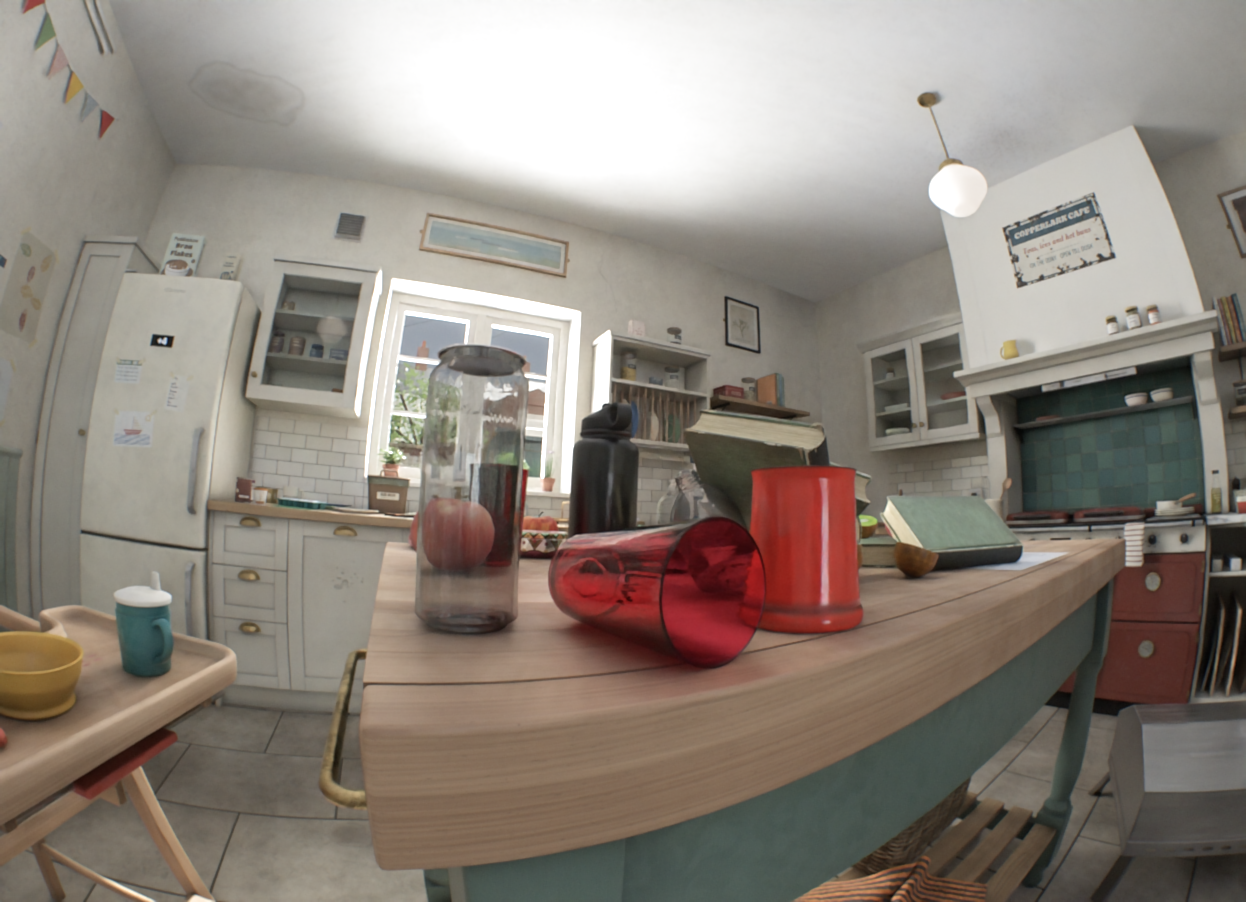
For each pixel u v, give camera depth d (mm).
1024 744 1323
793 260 3460
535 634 276
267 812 926
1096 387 1945
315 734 1485
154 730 266
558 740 156
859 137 2072
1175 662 1030
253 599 1608
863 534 785
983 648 303
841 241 3108
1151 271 1361
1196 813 356
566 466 3034
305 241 2357
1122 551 690
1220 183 1072
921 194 2424
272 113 1815
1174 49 760
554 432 3144
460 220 2779
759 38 1570
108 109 1129
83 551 1208
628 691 189
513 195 2815
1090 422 1975
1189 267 1169
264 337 1957
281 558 1684
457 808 136
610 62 1774
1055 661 541
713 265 3654
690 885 225
